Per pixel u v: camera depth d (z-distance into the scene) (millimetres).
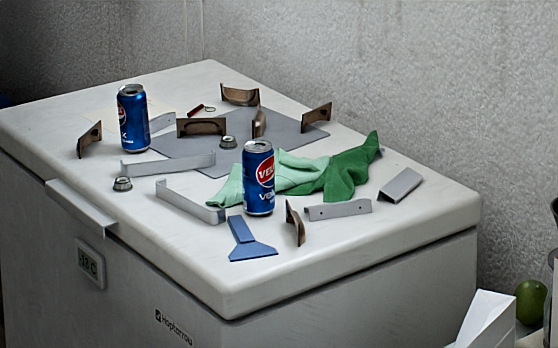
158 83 3246
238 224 2500
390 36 2992
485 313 2233
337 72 3175
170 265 2435
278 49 3363
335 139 2925
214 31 3599
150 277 2516
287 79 3351
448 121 2876
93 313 2750
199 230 2494
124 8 3995
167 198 2605
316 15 3208
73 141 2892
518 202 2739
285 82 3360
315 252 2419
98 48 4176
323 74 3223
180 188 2670
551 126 2628
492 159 2782
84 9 4212
